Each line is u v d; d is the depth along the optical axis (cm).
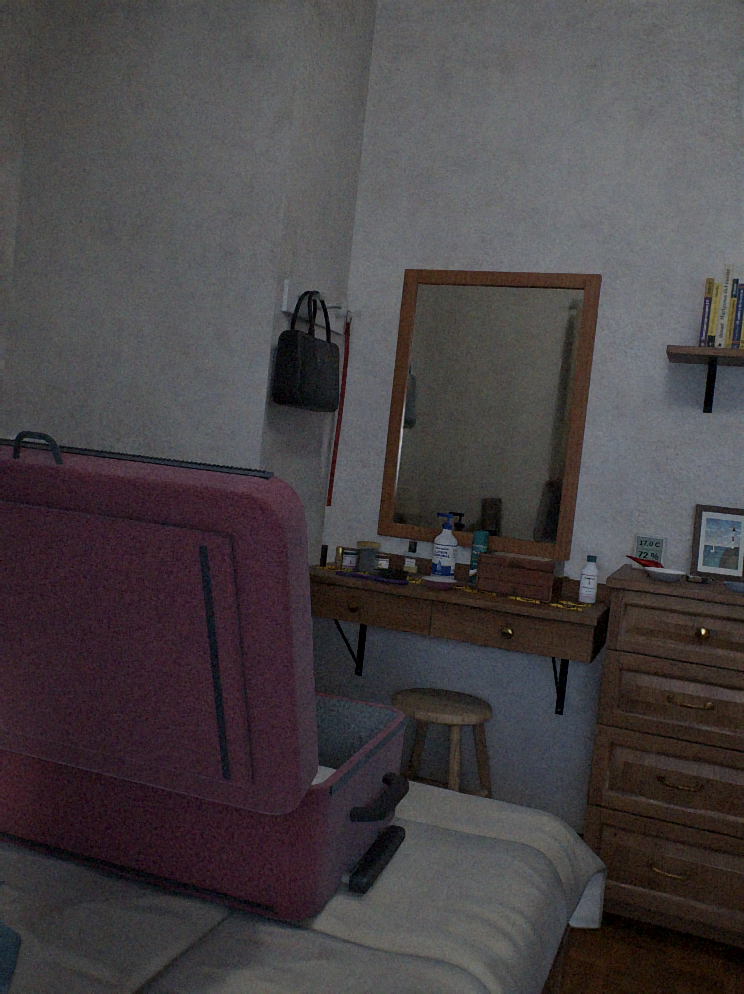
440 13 289.9
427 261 291.8
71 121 278.7
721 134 261.1
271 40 255.1
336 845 103.2
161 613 84.7
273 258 255.2
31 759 106.9
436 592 252.9
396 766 125.2
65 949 88.4
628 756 226.1
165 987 84.7
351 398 301.1
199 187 263.3
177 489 79.8
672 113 265.7
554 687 278.5
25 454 86.6
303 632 85.1
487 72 284.7
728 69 260.4
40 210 283.0
